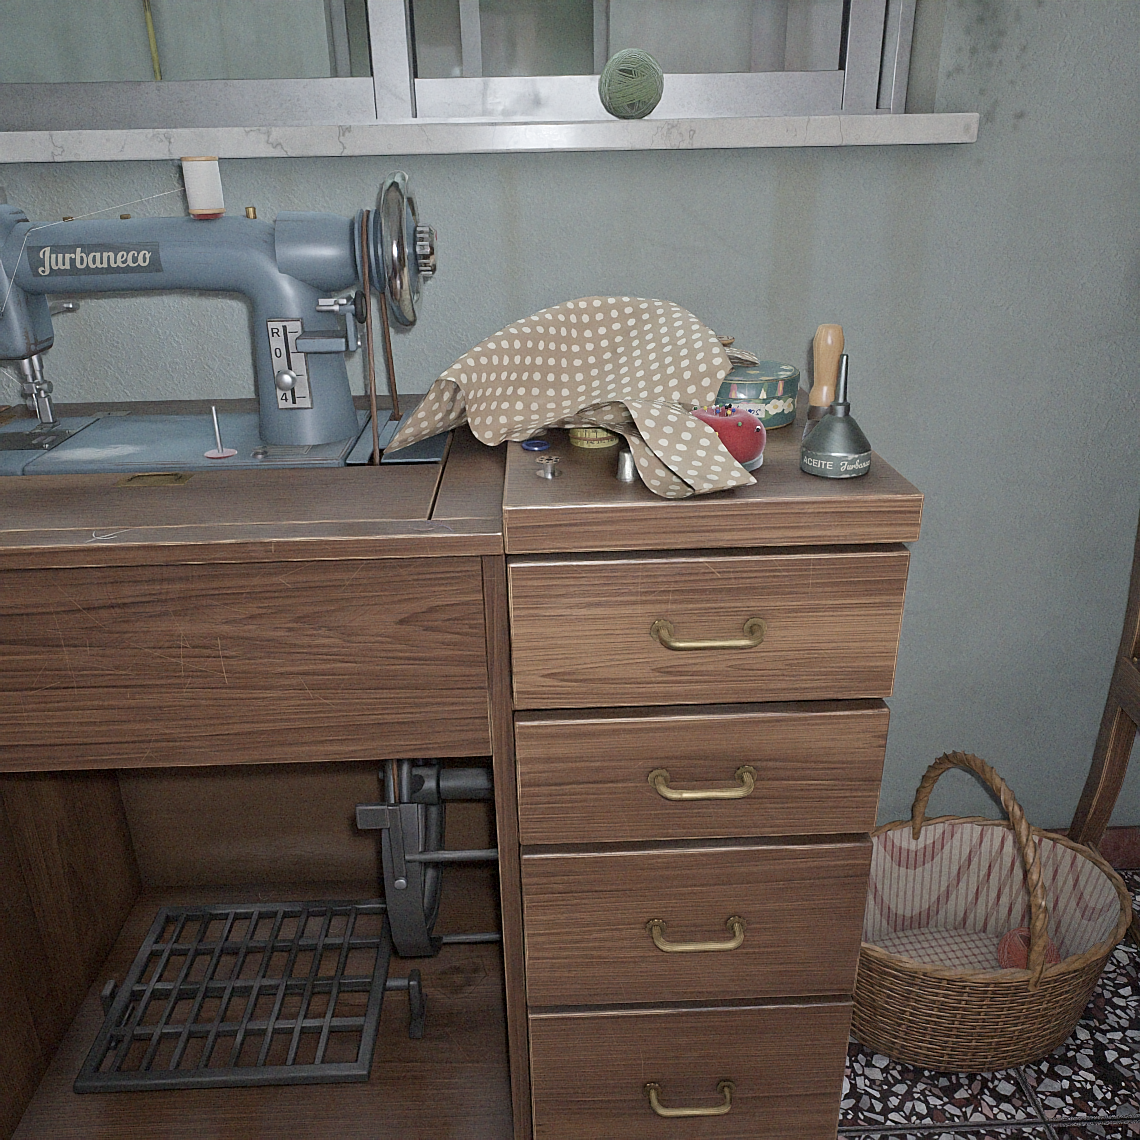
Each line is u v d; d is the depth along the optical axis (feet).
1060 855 4.158
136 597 2.407
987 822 4.272
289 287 2.802
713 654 2.446
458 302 3.708
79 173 3.492
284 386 2.782
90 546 2.276
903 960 3.551
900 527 2.322
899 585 2.389
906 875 4.349
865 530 2.323
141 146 3.375
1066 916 4.159
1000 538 4.157
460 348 3.775
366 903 3.998
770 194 3.594
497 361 2.798
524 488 2.385
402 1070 3.538
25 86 3.665
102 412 3.449
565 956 2.812
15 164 3.474
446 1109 3.390
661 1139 3.119
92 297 3.658
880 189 3.600
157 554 2.289
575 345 3.010
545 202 3.580
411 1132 3.313
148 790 4.257
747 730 2.536
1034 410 3.944
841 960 2.852
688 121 3.401
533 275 3.678
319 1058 3.317
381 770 3.642
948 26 3.400
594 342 3.020
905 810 4.691
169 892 4.421
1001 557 4.191
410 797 3.071
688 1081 3.023
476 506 2.467
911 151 3.553
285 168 3.507
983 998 3.545
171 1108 3.414
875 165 3.567
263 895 4.391
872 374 3.866
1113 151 3.575
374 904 3.993
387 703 2.546
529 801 2.600
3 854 3.331
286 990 3.615
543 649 2.425
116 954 4.082
